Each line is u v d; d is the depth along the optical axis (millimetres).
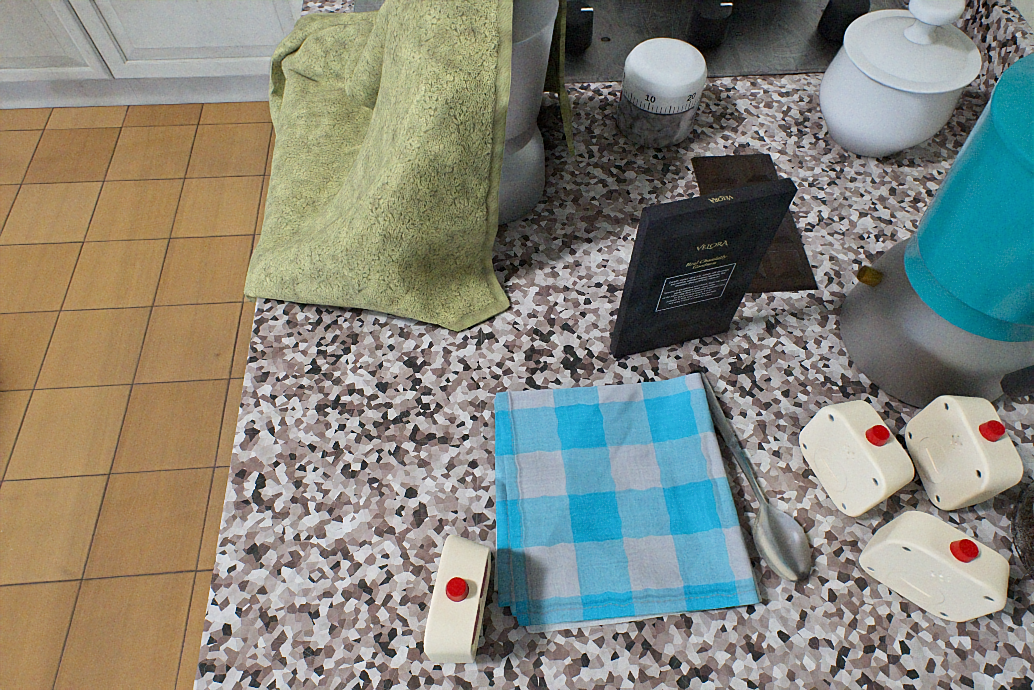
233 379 1453
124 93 1857
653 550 371
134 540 1276
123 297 1560
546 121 560
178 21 1635
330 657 350
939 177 530
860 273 416
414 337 450
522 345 448
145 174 1760
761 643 355
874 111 493
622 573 364
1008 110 303
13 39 1649
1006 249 320
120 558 1259
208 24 1645
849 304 445
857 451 358
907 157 541
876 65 482
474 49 364
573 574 364
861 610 364
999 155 305
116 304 1550
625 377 436
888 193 521
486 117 376
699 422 397
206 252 1630
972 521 390
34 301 1552
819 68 590
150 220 1680
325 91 563
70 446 1371
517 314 461
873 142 511
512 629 358
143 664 1168
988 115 314
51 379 1450
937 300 373
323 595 366
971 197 326
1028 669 351
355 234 403
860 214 510
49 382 1446
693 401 403
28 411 1410
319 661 349
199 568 1250
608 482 391
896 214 510
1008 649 356
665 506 384
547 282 475
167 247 1639
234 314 1539
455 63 363
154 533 1283
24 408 1414
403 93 382
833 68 515
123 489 1326
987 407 368
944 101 481
